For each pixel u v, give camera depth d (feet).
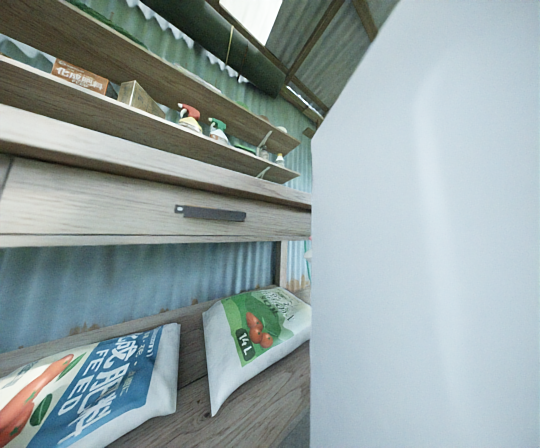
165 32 2.082
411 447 0.175
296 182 3.485
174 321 1.539
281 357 1.082
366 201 0.272
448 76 0.169
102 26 1.182
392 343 0.206
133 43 1.293
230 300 1.640
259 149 2.940
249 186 0.600
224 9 2.318
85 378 0.816
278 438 0.702
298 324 1.314
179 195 0.531
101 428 0.630
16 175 0.336
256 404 0.831
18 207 0.334
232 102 1.852
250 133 2.431
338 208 0.362
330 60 2.987
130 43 1.285
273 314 1.448
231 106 1.908
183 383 0.930
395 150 0.221
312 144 0.568
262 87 2.792
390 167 0.227
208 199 0.592
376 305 0.236
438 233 0.167
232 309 1.478
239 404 0.829
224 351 1.042
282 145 2.742
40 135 0.302
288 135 2.453
